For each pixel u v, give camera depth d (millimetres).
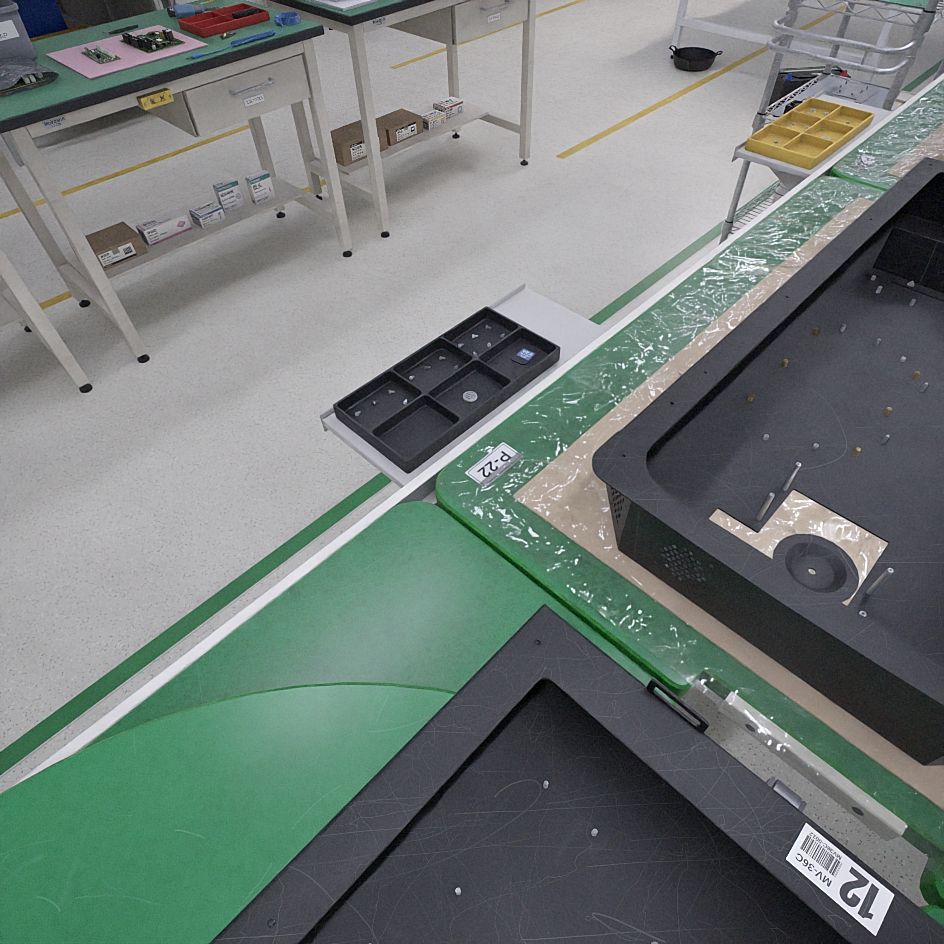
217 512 1737
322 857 386
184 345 2218
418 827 482
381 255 2567
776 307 797
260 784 506
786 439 782
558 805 489
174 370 2132
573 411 831
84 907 456
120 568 1627
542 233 2648
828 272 844
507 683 453
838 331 917
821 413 810
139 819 492
